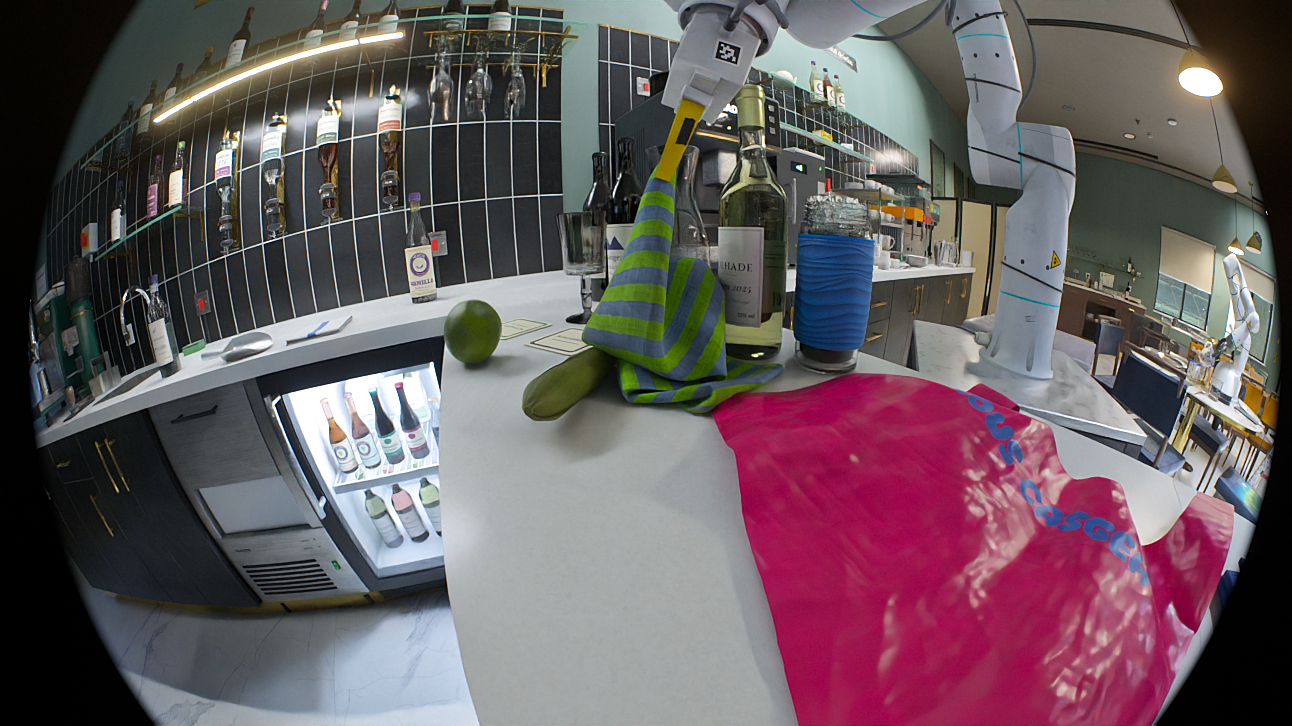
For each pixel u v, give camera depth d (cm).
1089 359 89.5
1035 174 28.8
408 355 66.6
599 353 31.9
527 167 116.1
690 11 24.7
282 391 50.7
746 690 8.1
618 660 9.5
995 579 8.9
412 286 81.7
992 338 43.3
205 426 37.7
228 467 42.6
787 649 9.1
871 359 36.7
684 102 26.0
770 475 16.9
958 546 11.1
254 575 46.1
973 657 6.0
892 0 16.5
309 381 54.5
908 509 13.8
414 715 43.8
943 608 8.8
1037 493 12.3
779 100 164.5
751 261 33.9
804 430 19.1
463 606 11.0
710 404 26.4
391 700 45.3
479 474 19.9
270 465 50.8
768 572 12.5
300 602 58.6
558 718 7.1
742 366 35.9
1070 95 131.4
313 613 60.4
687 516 17.0
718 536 15.5
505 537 15.2
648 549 14.9
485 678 8.1
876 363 35.5
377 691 46.0
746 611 11.4
